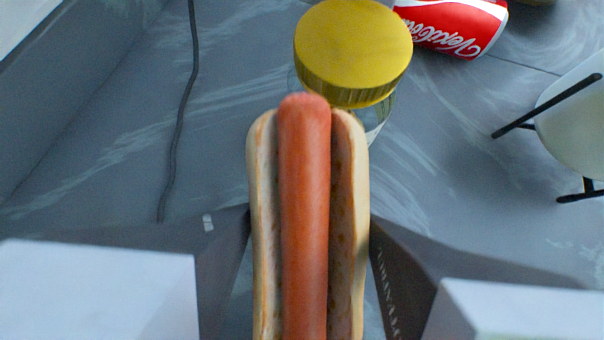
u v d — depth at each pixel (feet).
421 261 0.187
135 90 0.920
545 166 0.841
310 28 0.464
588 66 0.619
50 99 0.787
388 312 0.238
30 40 0.701
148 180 0.803
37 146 0.798
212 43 1.002
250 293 0.696
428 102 0.921
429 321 0.168
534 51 1.013
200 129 0.869
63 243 0.169
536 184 0.819
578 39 1.039
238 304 0.687
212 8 1.068
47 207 0.769
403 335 0.202
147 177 0.807
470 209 0.787
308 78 0.449
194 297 0.164
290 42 1.010
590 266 0.734
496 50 1.011
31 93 0.736
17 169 0.769
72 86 0.833
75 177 0.803
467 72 0.971
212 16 1.052
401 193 0.801
